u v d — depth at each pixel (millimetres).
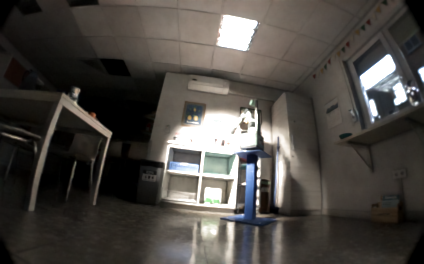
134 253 564
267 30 2221
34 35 2223
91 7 1916
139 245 660
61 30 2239
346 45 1994
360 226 1141
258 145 1877
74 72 3437
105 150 1527
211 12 2059
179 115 3071
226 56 2831
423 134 944
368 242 695
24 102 987
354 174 1768
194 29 2346
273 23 2093
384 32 1407
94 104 5093
